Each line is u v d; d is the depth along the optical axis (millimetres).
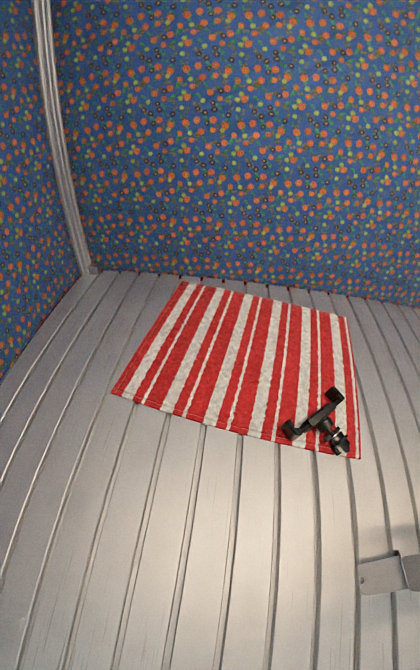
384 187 437
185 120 414
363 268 588
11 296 433
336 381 447
